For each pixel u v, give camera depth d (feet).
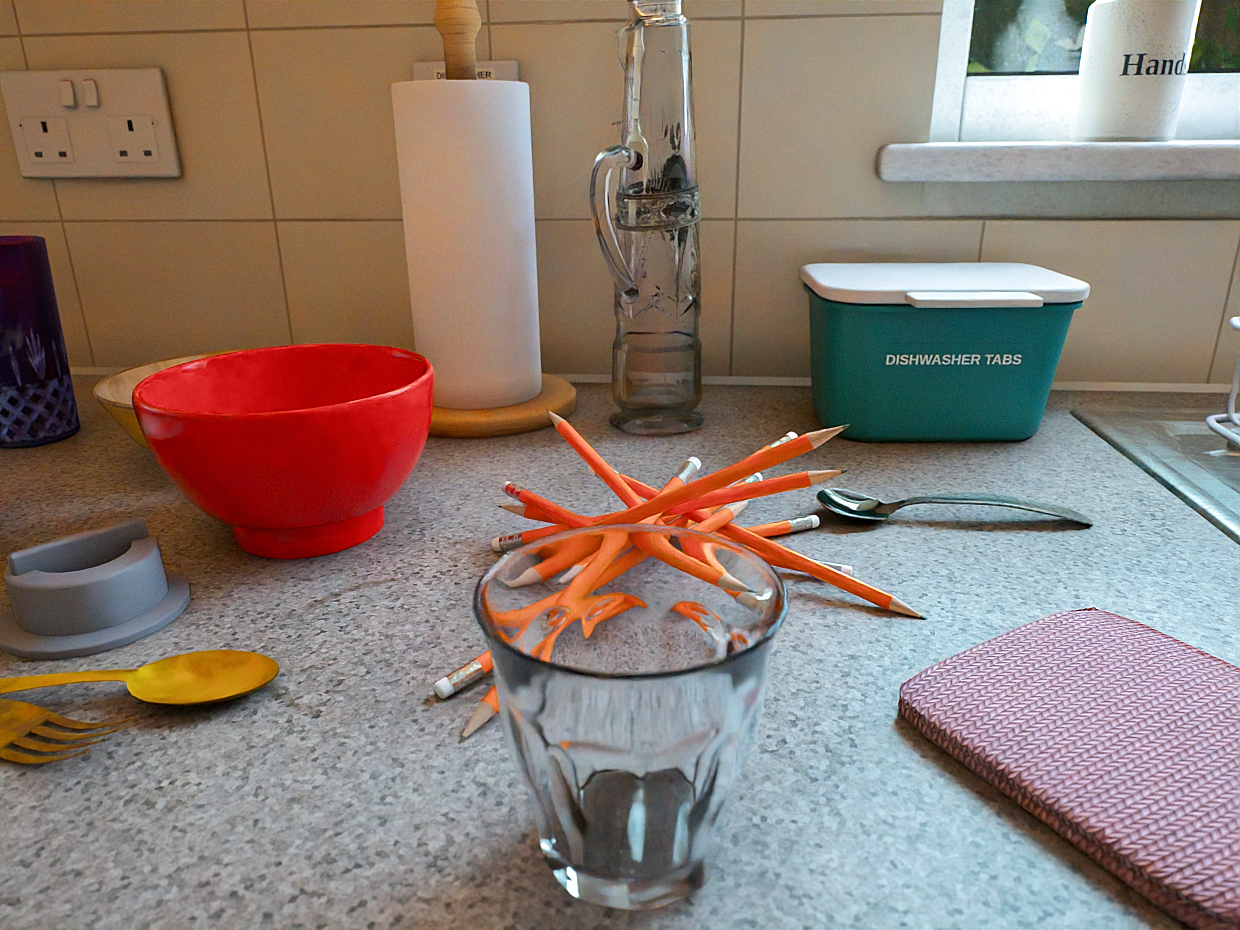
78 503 1.760
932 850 0.884
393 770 1.005
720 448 2.033
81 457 2.018
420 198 2.008
